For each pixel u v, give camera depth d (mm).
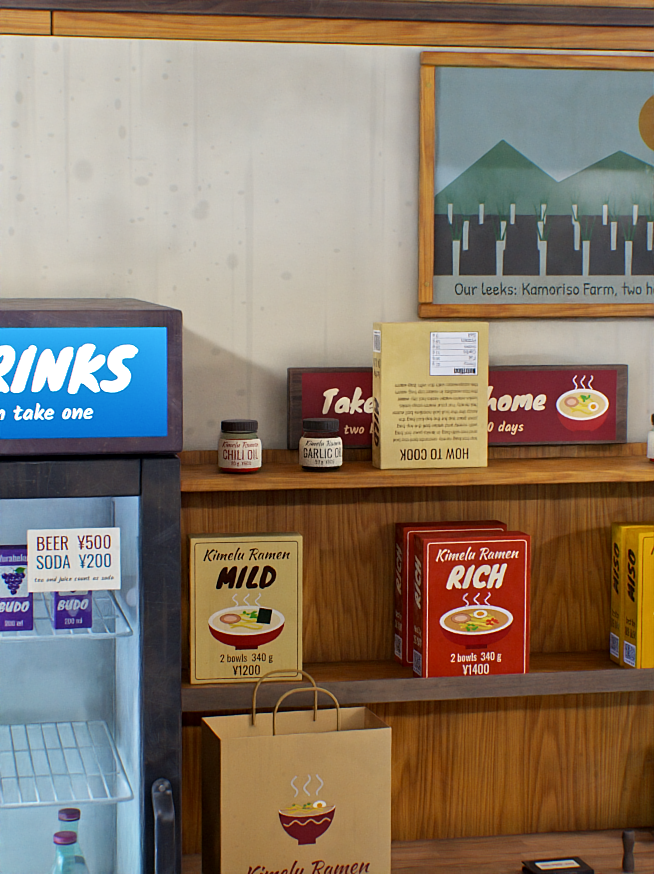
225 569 2744
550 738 2997
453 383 2787
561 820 3015
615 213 2950
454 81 2878
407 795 2958
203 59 2805
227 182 2830
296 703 2708
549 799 3007
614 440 2952
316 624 2902
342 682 2719
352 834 2583
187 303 2835
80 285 2801
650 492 2992
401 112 2874
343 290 2882
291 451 2868
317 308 2876
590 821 3025
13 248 2776
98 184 2792
